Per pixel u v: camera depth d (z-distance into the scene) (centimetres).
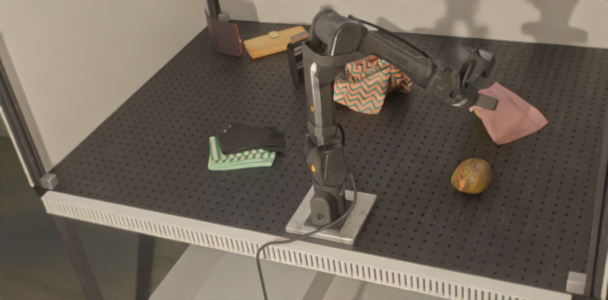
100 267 287.6
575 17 202.5
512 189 161.1
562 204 155.2
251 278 221.8
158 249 291.7
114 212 173.4
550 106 184.6
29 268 292.6
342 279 233.5
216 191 174.3
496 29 213.8
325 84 141.2
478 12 213.1
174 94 214.1
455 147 176.0
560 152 169.3
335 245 154.1
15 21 173.3
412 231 154.5
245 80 215.3
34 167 181.2
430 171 170.4
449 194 162.5
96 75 201.8
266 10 242.4
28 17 176.8
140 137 197.8
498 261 144.4
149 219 169.6
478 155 172.4
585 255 142.7
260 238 159.4
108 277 282.4
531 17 207.5
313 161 152.4
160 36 225.9
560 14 203.7
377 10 225.9
